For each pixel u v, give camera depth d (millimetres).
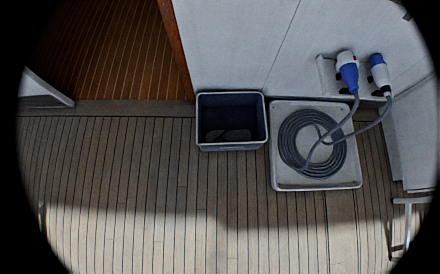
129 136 1018
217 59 732
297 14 524
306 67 776
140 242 863
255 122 1077
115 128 1027
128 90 1102
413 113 872
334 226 930
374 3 457
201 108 1080
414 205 977
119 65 1151
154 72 1147
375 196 988
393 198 976
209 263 854
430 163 751
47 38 1206
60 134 996
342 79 684
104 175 947
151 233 879
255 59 732
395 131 998
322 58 681
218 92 935
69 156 963
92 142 996
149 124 1045
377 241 912
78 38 1208
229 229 907
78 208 886
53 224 846
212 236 893
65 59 1151
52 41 1197
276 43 645
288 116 1055
